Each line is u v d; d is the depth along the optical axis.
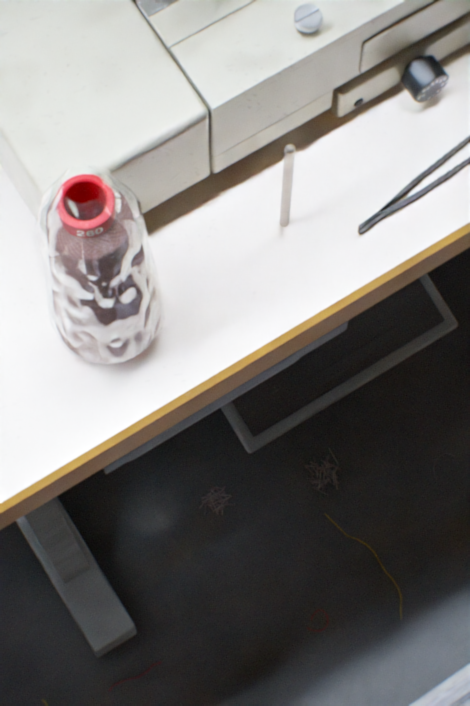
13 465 0.886
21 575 1.649
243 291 0.920
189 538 1.662
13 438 0.891
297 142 0.952
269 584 1.646
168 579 1.648
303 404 1.595
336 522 1.667
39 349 0.909
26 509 0.904
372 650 1.623
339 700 1.606
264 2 0.874
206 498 1.673
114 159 0.843
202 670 1.616
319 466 1.685
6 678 1.614
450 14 0.921
